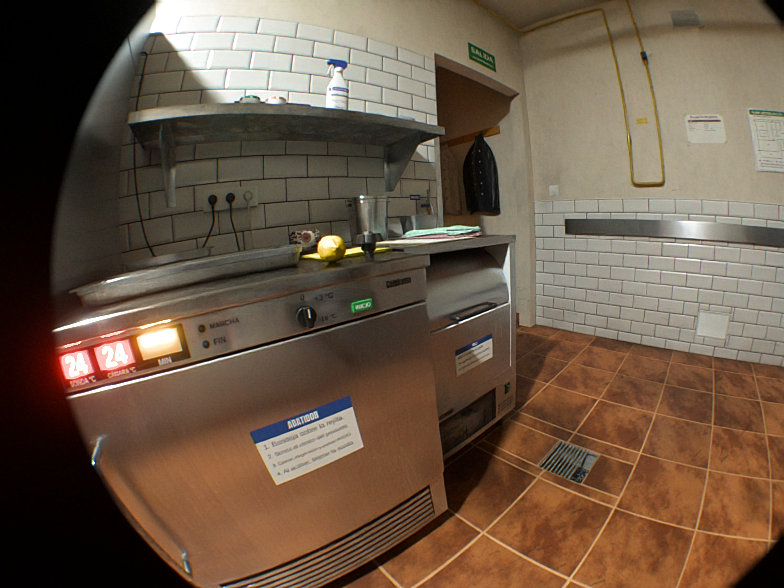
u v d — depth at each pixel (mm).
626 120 1749
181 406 276
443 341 933
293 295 414
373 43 1230
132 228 607
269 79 913
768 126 1020
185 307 282
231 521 301
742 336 1419
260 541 334
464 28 1690
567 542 646
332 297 464
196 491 266
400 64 1377
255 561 312
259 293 364
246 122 804
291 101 1012
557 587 487
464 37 1703
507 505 845
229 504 307
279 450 393
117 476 153
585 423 1253
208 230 855
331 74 1117
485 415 1160
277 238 1077
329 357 466
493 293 1111
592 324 2293
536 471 1000
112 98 305
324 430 459
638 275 1963
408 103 1461
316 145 1142
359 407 514
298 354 425
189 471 266
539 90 2206
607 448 1053
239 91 830
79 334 145
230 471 322
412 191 1561
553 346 2184
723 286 1504
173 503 225
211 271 399
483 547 673
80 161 222
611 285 2130
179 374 279
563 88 2054
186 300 283
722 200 1416
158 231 696
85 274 291
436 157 1651
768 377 1137
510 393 1270
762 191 1187
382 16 1229
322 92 1107
